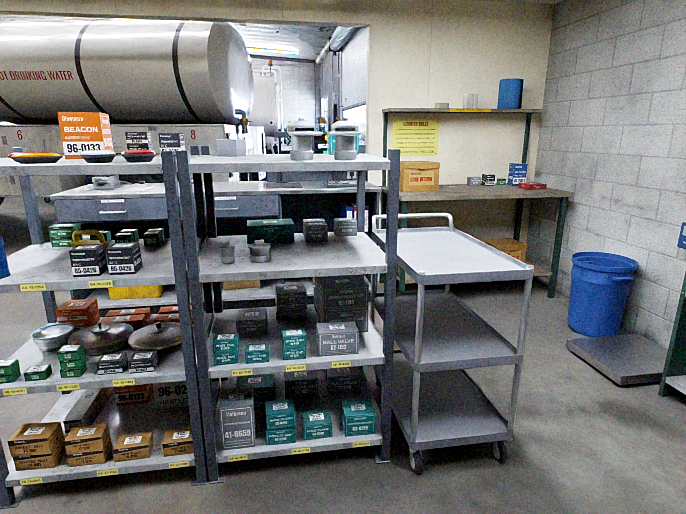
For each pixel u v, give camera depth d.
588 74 3.359
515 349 1.757
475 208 4.094
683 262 2.652
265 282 3.746
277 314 2.061
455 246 2.009
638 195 2.954
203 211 2.018
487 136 3.927
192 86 5.027
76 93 5.117
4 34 4.974
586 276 2.912
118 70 4.924
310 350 1.781
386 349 1.722
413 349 1.787
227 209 3.140
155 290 3.388
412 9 3.543
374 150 3.799
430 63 3.679
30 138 5.081
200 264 1.640
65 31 4.990
